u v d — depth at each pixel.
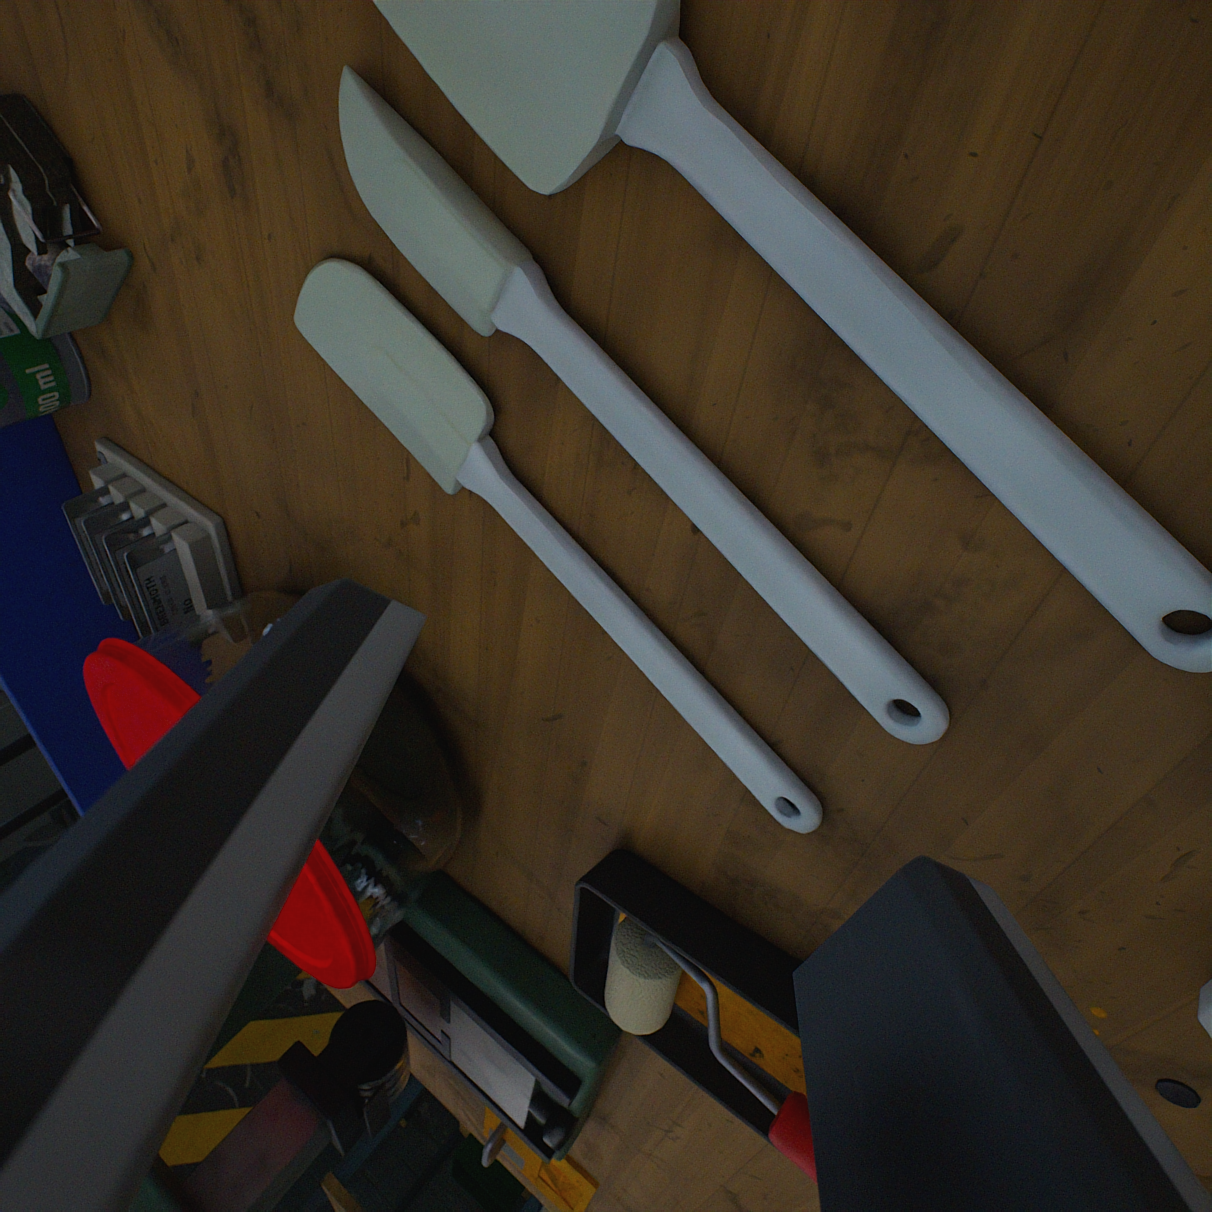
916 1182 0.053
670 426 0.204
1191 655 0.154
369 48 0.210
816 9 0.144
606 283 0.202
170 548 0.432
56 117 0.325
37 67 0.314
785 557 0.201
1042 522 0.158
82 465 0.525
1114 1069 0.052
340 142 0.234
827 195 0.159
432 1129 4.958
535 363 0.230
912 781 0.222
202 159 0.279
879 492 0.184
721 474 0.204
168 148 0.288
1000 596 0.179
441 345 0.245
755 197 0.159
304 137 0.242
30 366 0.414
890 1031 0.061
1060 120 0.131
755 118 0.160
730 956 0.298
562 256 0.206
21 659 0.576
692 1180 0.495
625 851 0.335
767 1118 0.339
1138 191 0.130
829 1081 0.064
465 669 0.346
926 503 0.179
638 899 0.315
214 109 0.261
